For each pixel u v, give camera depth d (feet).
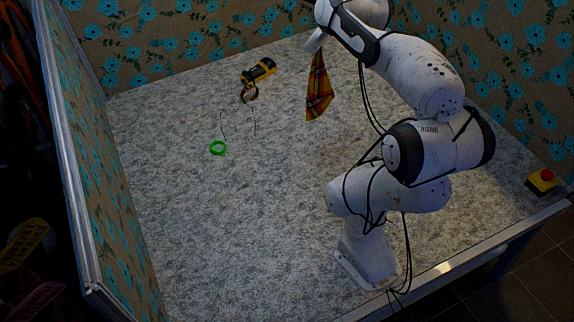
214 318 4.094
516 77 4.980
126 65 6.005
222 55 6.616
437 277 4.297
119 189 4.346
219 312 4.129
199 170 5.263
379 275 4.137
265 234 4.650
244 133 5.624
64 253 7.347
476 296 6.531
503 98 5.283
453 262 4.349
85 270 2.071
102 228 2.877
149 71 6.236
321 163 5.240
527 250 6.969
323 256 4.451
